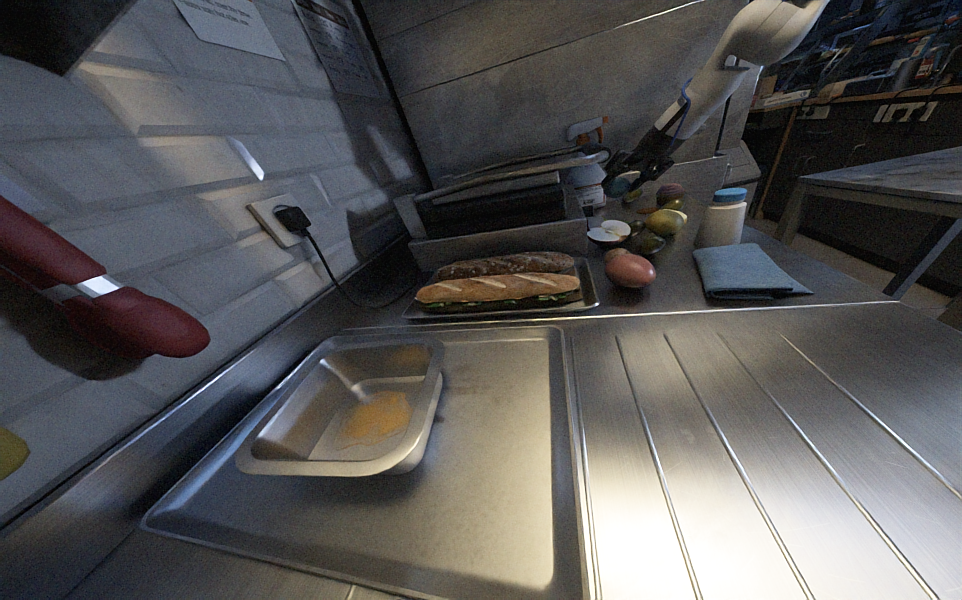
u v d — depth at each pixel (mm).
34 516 219
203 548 239
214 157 379
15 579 209
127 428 282
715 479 204
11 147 239
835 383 245
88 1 223
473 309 465
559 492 215
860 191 630
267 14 476
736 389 261
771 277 366
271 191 450
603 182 707
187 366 330
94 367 267
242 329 389
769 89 2141
